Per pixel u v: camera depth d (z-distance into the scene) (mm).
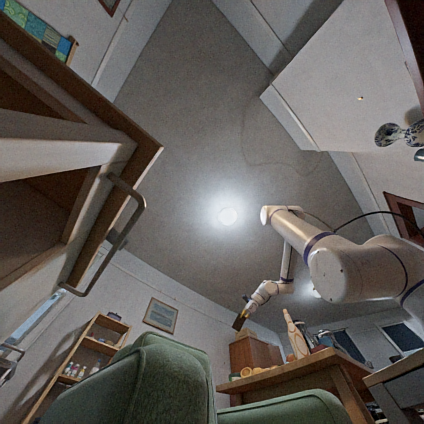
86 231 361
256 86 1766
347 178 2218
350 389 530
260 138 2069
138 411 125
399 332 3675
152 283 2912
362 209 2526
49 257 264
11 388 1038
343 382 511
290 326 771
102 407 137
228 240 2877
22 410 1004
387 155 1295
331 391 858
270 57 1492
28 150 107
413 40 373
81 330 1647
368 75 690
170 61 1641
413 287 295
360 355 3495
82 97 248
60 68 226
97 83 1439
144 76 1710
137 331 2094
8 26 195
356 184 2124
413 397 195
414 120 672
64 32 913
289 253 976
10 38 202
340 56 724
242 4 1180
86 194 248
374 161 1492
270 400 423
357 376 704
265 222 926
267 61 1577
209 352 2632
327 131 1331
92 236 397
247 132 2035
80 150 160
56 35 869
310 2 827
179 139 2083
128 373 156
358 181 2024
